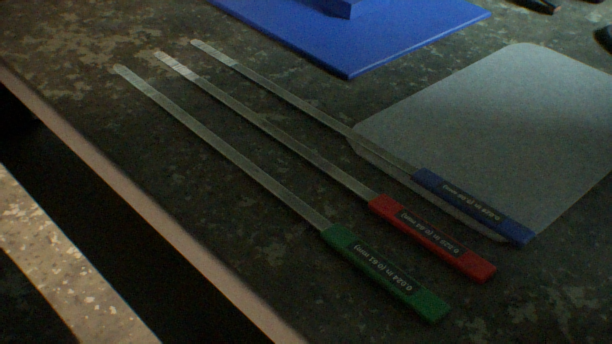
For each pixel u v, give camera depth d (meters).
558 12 0.676
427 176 0.428
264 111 0.487
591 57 0.600
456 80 0.542
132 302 0.508
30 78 0.501
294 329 0.335
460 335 0.333
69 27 0.572
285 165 0.437
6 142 0.659
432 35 0.599
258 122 0.470
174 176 0.419
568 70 0.571
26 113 0.686
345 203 0.410
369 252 0.367
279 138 0.456
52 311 0.327
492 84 0.541
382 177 0.434
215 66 0.536
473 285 0.362
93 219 0.579
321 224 0.387
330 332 0.329
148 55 0.543
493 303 0.352
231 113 0.482
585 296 0.361
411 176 0.429
